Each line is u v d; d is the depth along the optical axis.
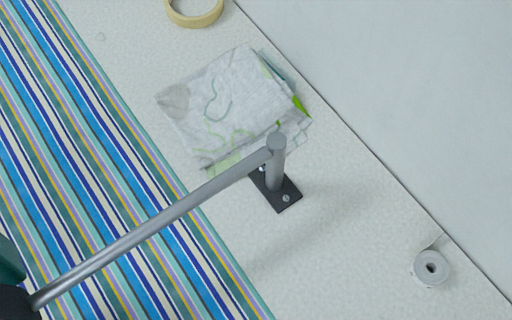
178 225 0.579
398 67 0.483
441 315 0.531
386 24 0.462
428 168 0.537
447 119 0.462
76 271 0.444
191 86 0.664
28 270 0.557
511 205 0.451
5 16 0.729
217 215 0.586
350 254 0.562
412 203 0.590
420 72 0.458
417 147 0.533
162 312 0.535
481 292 0.542
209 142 0.625
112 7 0.736
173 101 0.653
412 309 0.534
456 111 0.444
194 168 0.614
